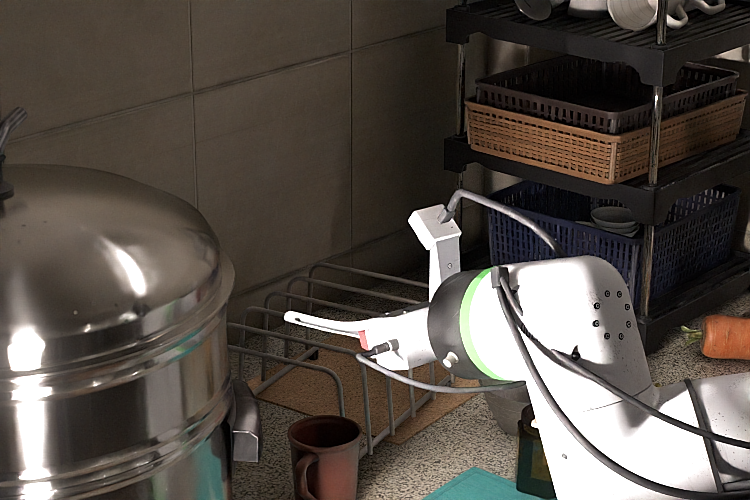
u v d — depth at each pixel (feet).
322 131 7.824
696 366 7.496
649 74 7.126
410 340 5.075
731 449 4.593
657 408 4.661
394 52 8.070
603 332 4.593
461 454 6.712
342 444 6.355
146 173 7.065
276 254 7.790
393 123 8.192
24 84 6.480
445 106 8.464
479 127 7.742
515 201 8.237
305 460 6.073
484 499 6.366
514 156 7.655
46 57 6.528
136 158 7.003
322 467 6.142
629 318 4.660
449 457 6.688
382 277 7.213
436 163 8.520
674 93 7.578
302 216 7.861
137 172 7.026
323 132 7.830
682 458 4.600
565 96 8.275
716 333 7.462
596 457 4.389
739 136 8.131
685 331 7.598
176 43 7.015
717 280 8.060
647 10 7.739
